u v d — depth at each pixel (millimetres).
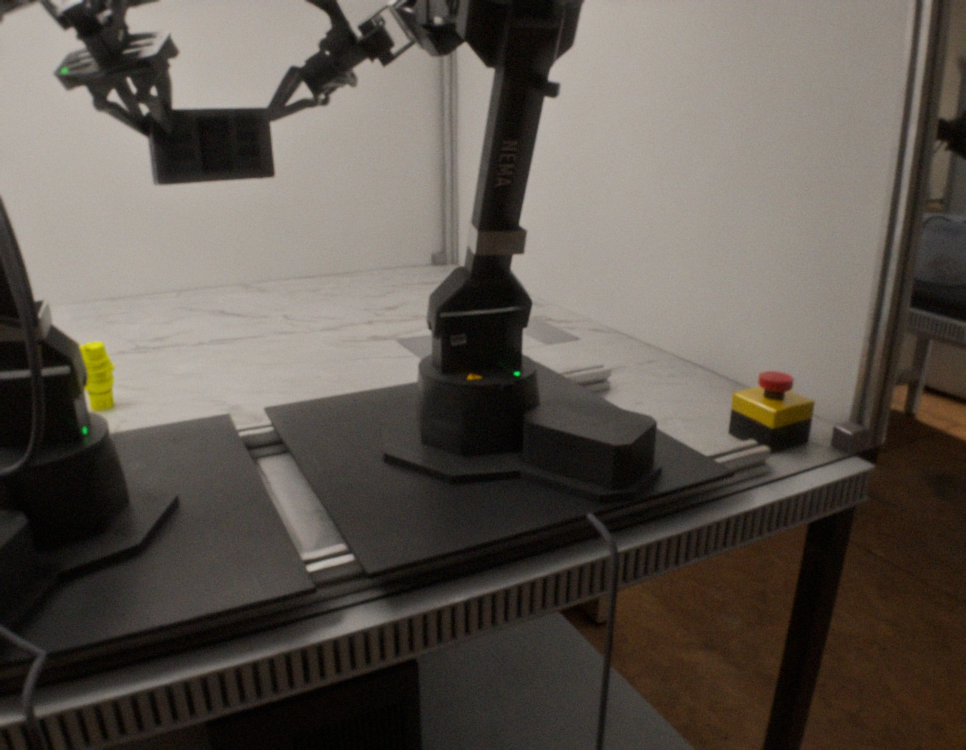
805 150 915
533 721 1345
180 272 1614
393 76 1695
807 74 892
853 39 827
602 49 1242
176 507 673
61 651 487
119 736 512
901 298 817
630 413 742
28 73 1369
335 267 1769
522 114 621
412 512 669
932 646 1832
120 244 1541
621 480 687
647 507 742
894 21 777
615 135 1249
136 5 814
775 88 940
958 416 3255
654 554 705
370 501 687
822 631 967
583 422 721
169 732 1301
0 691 493
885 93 804
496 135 627
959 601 2005
